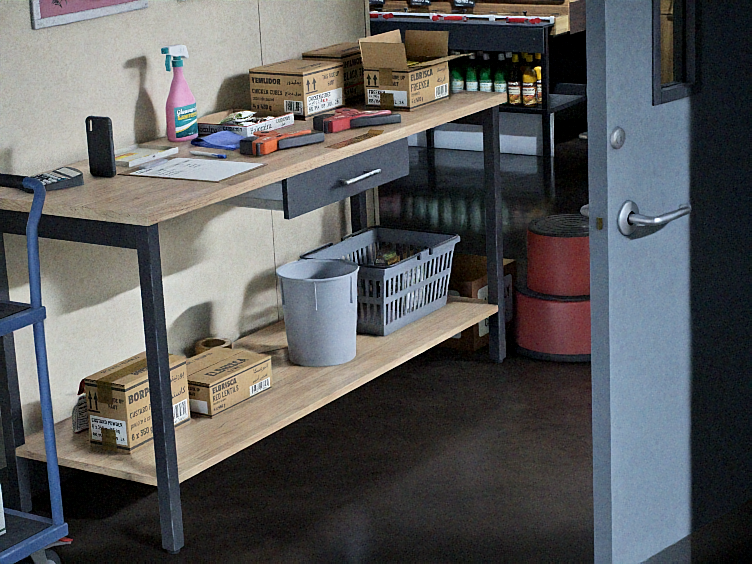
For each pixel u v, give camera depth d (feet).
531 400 17.775
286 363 17.174
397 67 17.400
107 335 16.524
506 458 16.280
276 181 15.055
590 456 16.229
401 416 17.503
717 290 12.102
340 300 16.866
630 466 11.631
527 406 17.609
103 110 16.147
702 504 12.377
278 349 17.607
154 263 13.911
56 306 15.899
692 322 11.928
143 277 13.948
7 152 15.180
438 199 26.628
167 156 15.850
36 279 13.158
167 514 14.457
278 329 18.278
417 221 25.340
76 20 15.666
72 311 16.084
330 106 17.544
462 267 20.406
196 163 15.423
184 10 16.961
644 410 11.654
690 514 12.278
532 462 16.154
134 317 16.823
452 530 14.763
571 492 15.430
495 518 14.962
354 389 18.360
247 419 15.684
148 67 16.609
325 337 16.921
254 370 16.186
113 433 15.022
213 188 14.460
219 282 17.878
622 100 10.952
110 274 16.468
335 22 19.113
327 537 14.747
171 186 14.612
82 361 16.270
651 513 11.905
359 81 18.235
